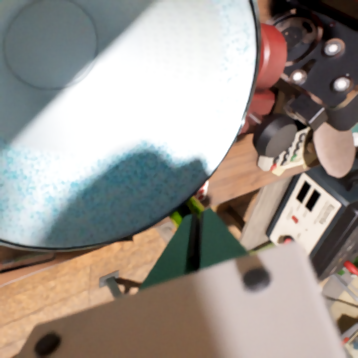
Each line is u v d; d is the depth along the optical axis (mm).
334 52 391
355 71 376
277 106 556
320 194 1042
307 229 1119
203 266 123
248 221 1181
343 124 405
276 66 356
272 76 363
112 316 86
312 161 788
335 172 673
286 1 443
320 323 60
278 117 350
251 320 67
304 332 60
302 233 1140
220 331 68
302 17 430
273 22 444
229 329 67
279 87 468
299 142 632
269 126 348
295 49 428
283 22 442
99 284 2080
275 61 353
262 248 1349
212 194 645
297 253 78
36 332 93
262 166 638
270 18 448
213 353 64
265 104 387
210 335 68
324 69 394
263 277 73
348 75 379
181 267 129
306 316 63
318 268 1122
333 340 57
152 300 84
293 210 1146
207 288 80
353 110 389
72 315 93
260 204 1128
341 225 1011
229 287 77
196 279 84
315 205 1069
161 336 73
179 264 131
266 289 72
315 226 1090
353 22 393
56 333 86
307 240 1131
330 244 1060
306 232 1126
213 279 82
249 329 65
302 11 428
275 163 639
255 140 359
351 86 371
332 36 400
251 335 64
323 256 1093
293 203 1139
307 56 408
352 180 1063
